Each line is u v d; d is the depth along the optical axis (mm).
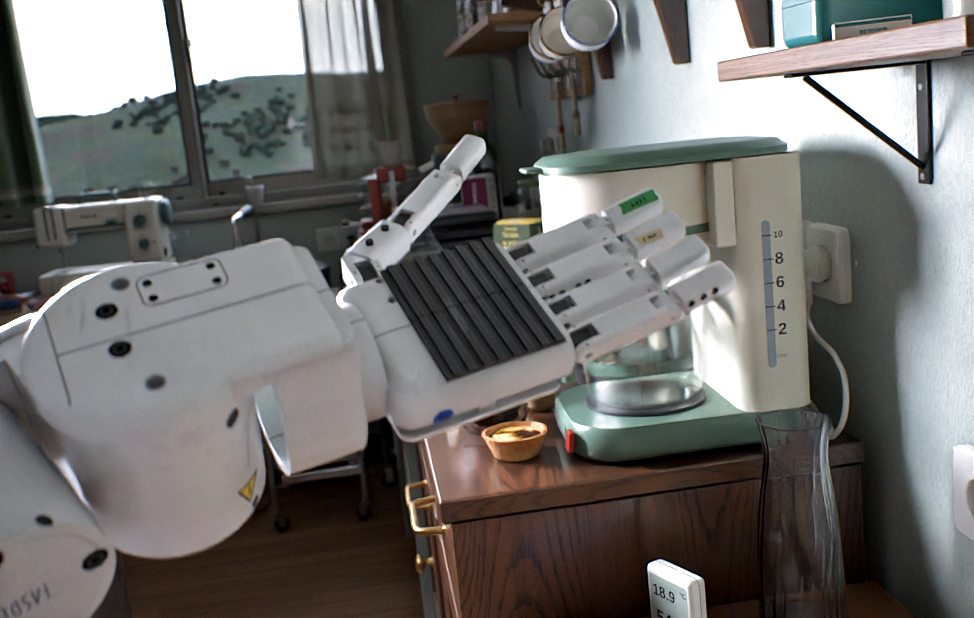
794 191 992
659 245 492
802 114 1125
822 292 1103
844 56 678
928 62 866
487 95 3530
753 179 984
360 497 3260
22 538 333
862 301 1040
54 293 3047
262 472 431
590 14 1529
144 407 346
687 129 1519
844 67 793
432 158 3032
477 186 2298
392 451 3298
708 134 1432
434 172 536
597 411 1080
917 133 893
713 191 985
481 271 465
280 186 3599
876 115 967
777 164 984
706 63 1405
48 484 358
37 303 2942
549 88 2524
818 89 865
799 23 773
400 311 446
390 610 2476
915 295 937
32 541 337
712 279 466
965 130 829
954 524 918
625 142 1876
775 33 1170
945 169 864
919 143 892
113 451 359
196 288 388
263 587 2675
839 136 1046
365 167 3541
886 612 963
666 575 928
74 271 3086
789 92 1152
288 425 394
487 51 2911
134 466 365
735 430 1027
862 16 751
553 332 438
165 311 378
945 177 866
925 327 926
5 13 3109
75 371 355
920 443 960
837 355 1043
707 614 993
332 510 3173
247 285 391
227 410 374
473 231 2097
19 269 3425
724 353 1069
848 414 1103
